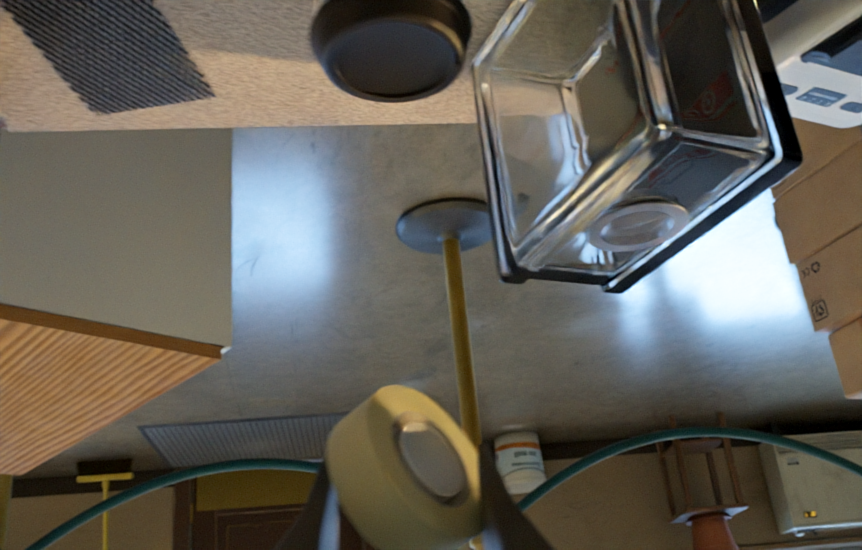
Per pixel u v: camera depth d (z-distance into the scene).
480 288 3.142
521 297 3.250
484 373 3.993
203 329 1.327
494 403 4.430
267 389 3.911
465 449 0.305
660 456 5.152
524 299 3.269
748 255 3.103
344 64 0.366
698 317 3.608
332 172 2.366
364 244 2.756
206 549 4.823
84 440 4.341
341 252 2.790
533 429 4.954
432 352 3.684
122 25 0.483
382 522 0.265
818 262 1.950
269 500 4.966
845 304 1.875
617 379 4.262
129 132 1.366
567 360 3.939
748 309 3.580
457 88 0.561
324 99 0.559
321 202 2.501
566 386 4.287
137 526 4.838
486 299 3.236
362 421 0.275
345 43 0.354
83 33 0.486
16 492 4.844
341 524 4.952
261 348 3.463
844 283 1.882
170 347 1.277
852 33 0.458
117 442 4.424
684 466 4.849
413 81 0.378
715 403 4.821
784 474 5.130
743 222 2.866
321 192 2.453
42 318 1.163
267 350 3.488
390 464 0.267
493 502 0.264
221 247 1.406
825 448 5.425
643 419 4.983
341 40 0.349
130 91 0.534
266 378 3.780
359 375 3.858
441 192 2.514
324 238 2.696
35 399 1.408
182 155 1.420
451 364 3.842
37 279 1.178
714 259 3.106
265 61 0.521
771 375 4.444
